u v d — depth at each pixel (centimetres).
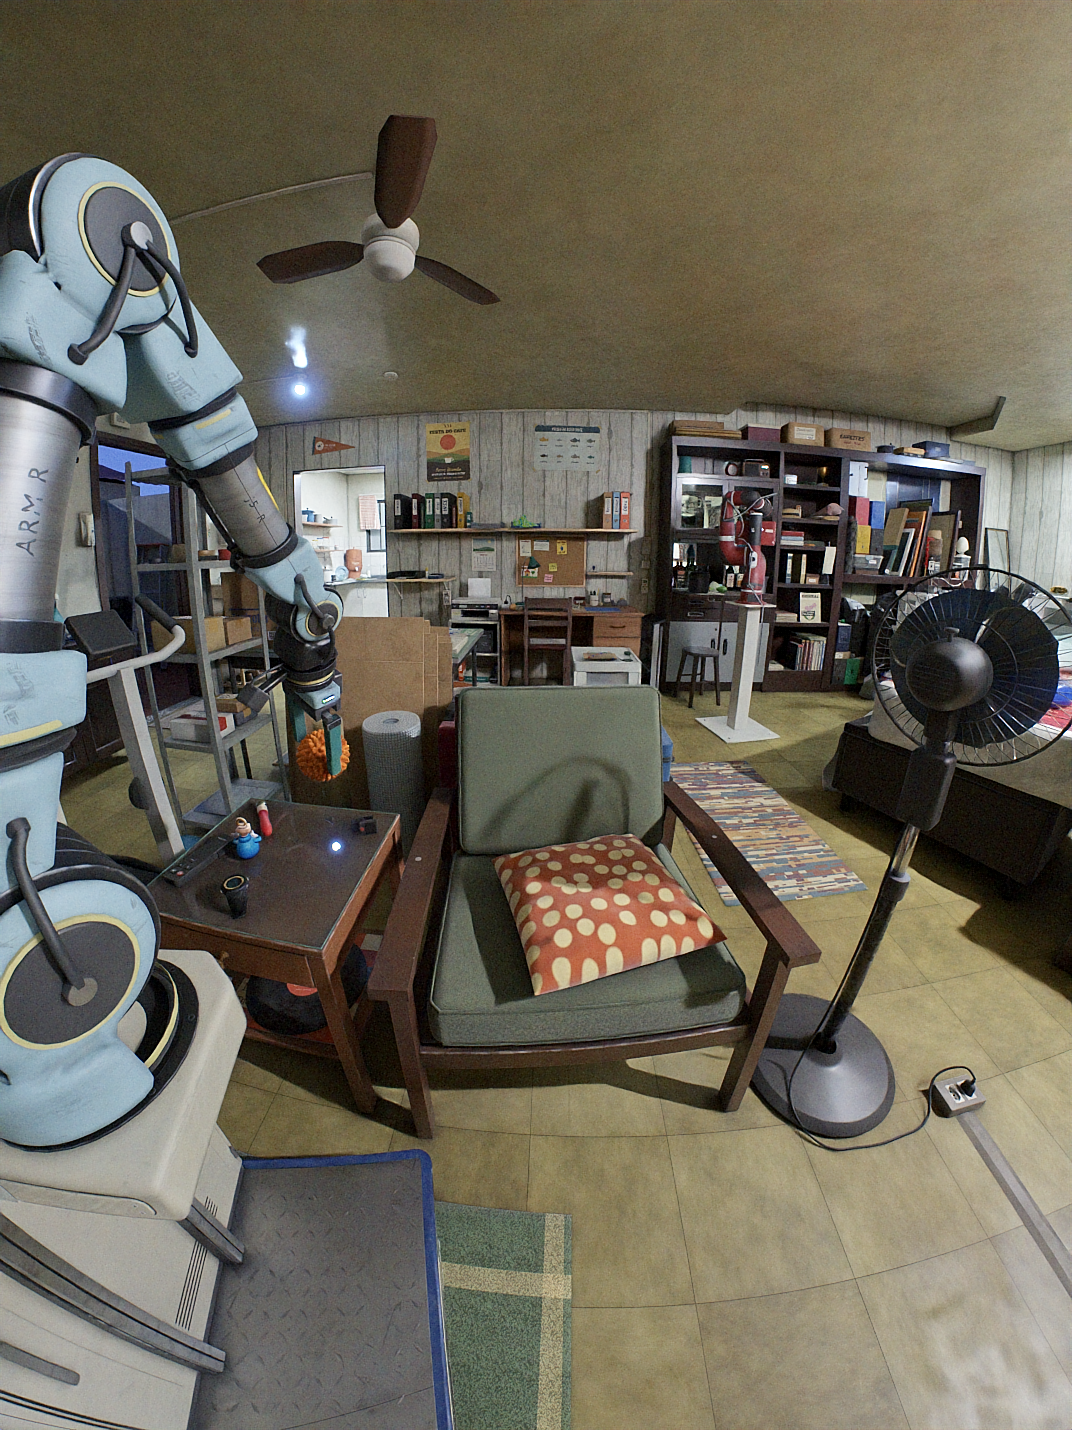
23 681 15.3
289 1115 68.1
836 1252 40.7
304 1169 50.2
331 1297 32.8
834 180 102.2
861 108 74.6
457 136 99.5
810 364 268.5
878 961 102.8
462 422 377.0
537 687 117.3
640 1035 67.7
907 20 48.5
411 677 177.0
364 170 110.0
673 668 367.5
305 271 124.5
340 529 589.3
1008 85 53.5
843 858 151.2
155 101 69.9
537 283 182.1
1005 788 115.8
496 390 326.0
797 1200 50.8
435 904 104.2
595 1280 42.7
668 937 71.2
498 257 162.2
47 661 16.6
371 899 84.6
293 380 283.9
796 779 216.5
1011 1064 63.3
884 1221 43.2
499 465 382.4
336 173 109.7
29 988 12.6
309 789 181.5
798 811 187.0
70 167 12.5
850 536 334.3
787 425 330.3
